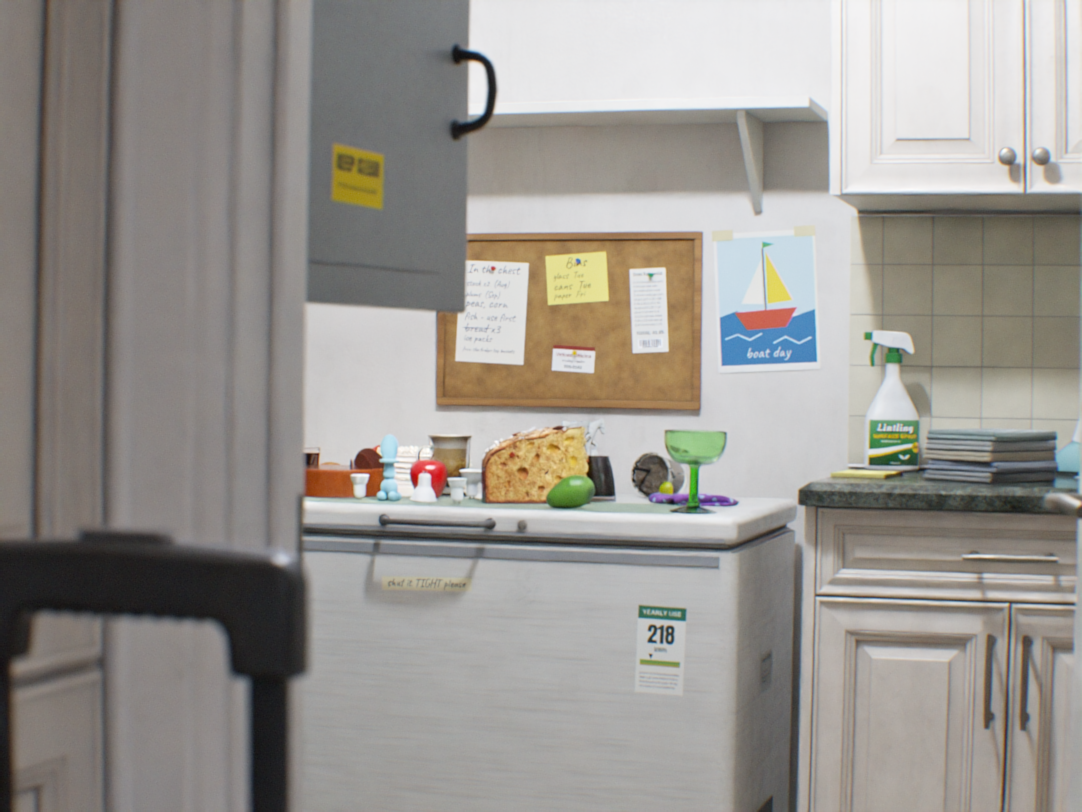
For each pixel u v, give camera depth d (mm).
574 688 3497
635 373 4137
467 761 3558
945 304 3944
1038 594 3341
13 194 1302
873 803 3425
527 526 3516
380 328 4315
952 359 3940
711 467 4099
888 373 3857
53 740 1360
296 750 1534
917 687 3401
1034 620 3343
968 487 3359
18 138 1305
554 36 4193
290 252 1485
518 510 3535
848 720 3441
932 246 3951
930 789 3395
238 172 1427
